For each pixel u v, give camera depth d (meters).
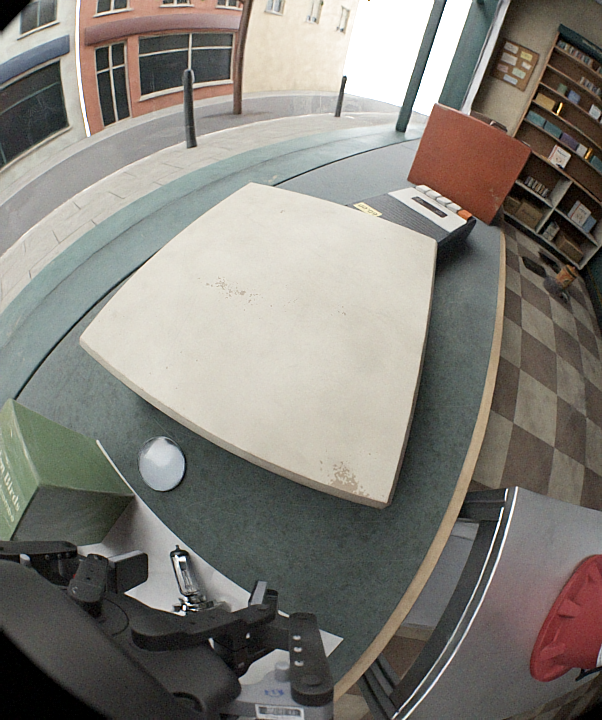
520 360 1.059
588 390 1.045
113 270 0.276
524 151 0.381
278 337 0.154
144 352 0.129
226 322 0.152
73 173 1.623
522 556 0.151
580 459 0.786
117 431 0.173
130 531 0.125
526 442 0.814
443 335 0.312
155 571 0.111
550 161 1.446
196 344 0.140
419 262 0.224
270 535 0.160
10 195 1.355
